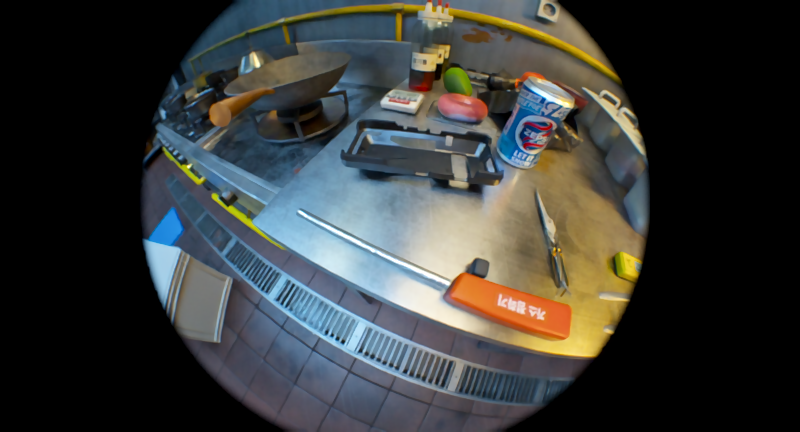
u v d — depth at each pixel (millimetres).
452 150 240
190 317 507
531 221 186
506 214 192
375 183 215
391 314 833
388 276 150
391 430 494
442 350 730
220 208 1170
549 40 346
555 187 222
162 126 605
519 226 182
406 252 164
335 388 609
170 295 428
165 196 1217
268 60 598
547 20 324
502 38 435
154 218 1044
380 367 682
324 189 207
